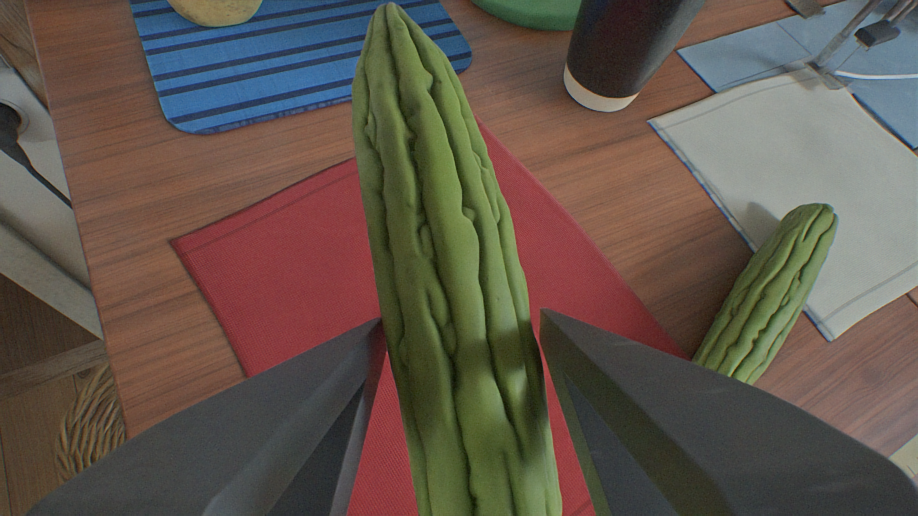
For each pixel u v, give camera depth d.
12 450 0.866
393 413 0.255
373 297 0.283
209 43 0.355
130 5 0.362
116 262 0.273
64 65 0.332
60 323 0.977
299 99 0.342
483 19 0.414
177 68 0.340
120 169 0.300
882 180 0.379
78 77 0.329
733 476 0.051
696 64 0.424
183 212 0.293
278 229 0.295
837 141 0.394
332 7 0.392
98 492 0.054
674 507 0.060
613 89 0.352
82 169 0.297
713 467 0.053
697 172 0.364
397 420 0.253
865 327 0.320
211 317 0.266
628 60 0.327
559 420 0.264
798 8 0.482
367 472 0.240
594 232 0.327
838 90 0.430
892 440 0.286
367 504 0.233
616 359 0.085
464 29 0.405
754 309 0.272
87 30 0.349
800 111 0.410
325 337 0.268
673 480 0.060
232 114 0.328
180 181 0.302
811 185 0.373
